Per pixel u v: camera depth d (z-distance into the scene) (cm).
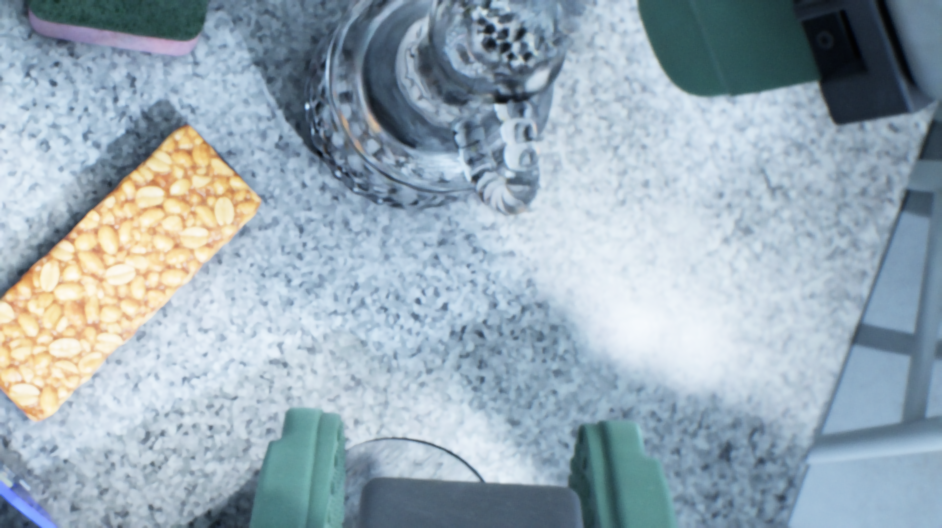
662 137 56.8
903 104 28.9
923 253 153.3
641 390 56.2
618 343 56.2
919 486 151.9
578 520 20.1
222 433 54.4
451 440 55.3
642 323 56.3
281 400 54.7
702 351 56.5
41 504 53.6
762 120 57.3
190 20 51.9
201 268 54.7
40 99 54.4
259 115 55.2
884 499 151.5
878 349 152.3
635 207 56.5
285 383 54.8
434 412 55.3
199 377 54.4
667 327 56.4
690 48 35.3
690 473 56.2
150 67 54.9
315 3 55.7
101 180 54.5
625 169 56.6
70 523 53.7
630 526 24.2
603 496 25.1
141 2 51.7
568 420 55.8
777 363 56.8
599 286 56.2
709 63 35.0
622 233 56.4
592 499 25.4
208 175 53.4
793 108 57.4
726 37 34.0
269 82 55.3
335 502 26.4
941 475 152.2
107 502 53.8
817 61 32.0
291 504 25.2
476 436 55.4
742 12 33.2
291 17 55.5
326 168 55.4
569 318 56.0
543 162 56.3
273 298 54.9
